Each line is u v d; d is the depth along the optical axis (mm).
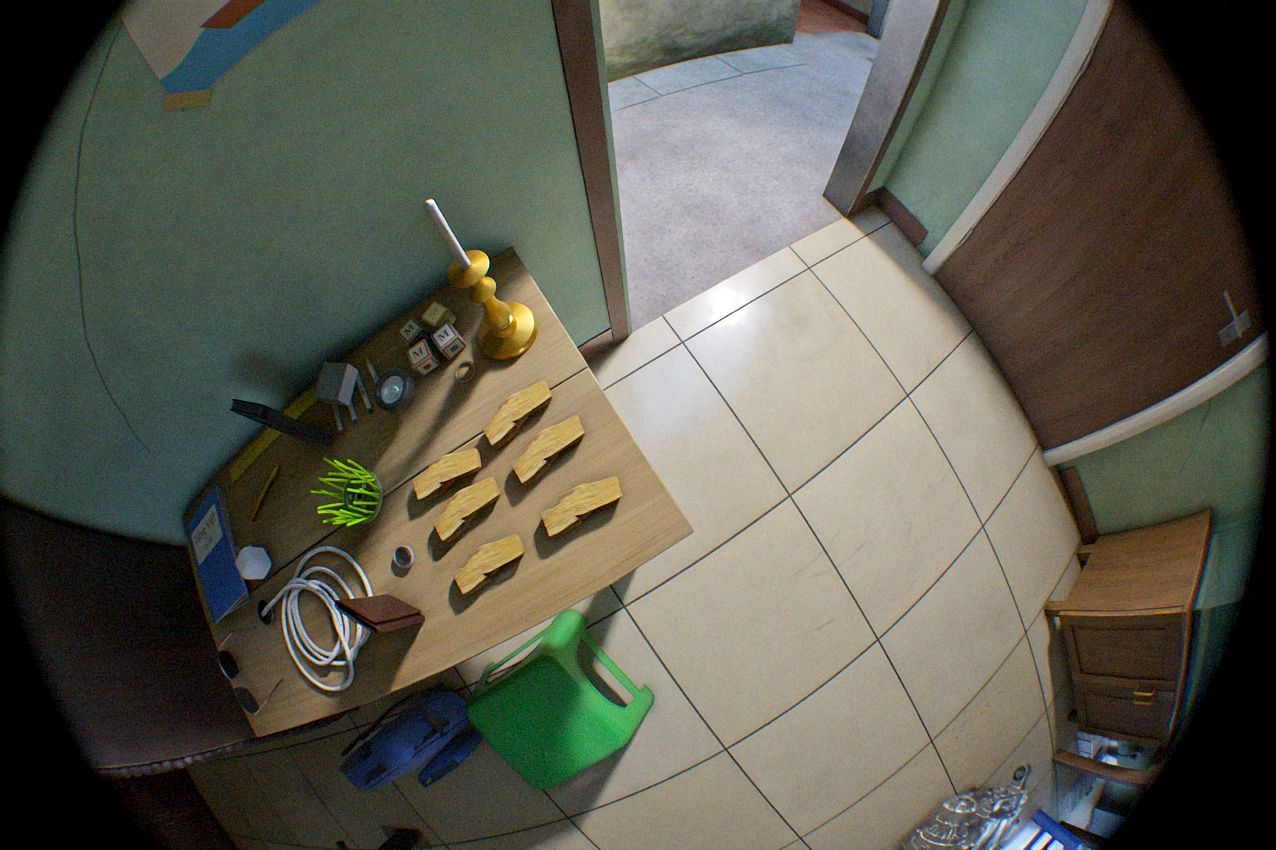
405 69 303
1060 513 926
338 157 342
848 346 1154
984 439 1039
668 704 902
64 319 127
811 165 1383
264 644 460
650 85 1572
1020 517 949
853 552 985
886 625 914
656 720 890
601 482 509
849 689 870
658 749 862
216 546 492
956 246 1038
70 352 156
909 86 721
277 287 417
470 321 601
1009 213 768
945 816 554
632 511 512
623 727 683
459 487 531
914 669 860
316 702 434
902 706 828
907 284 1210
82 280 137
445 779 831
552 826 781
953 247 1044
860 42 1808
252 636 463
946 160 906
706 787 812
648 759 853
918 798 691
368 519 502
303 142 295
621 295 980
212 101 170
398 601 477
